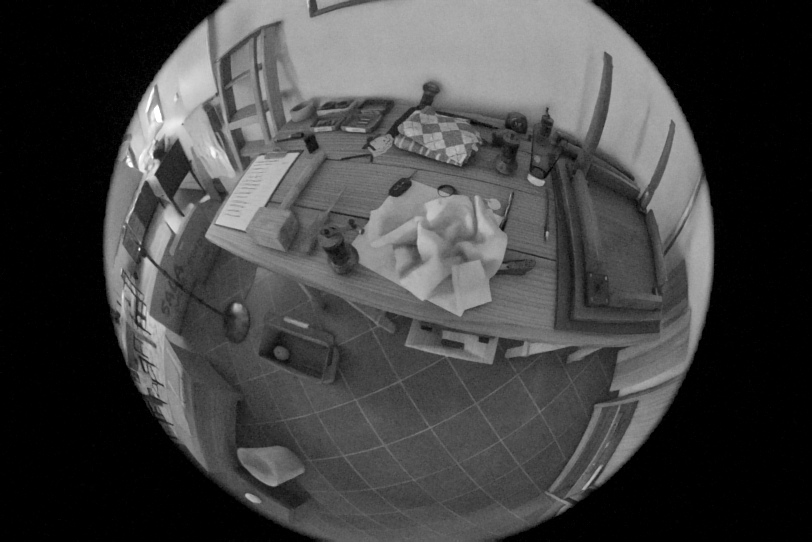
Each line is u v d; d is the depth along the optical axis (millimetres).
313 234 485
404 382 1049
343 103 789
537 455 695
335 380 1062
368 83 752
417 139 576
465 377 1037
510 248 469
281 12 356
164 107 620
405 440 882
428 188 557
